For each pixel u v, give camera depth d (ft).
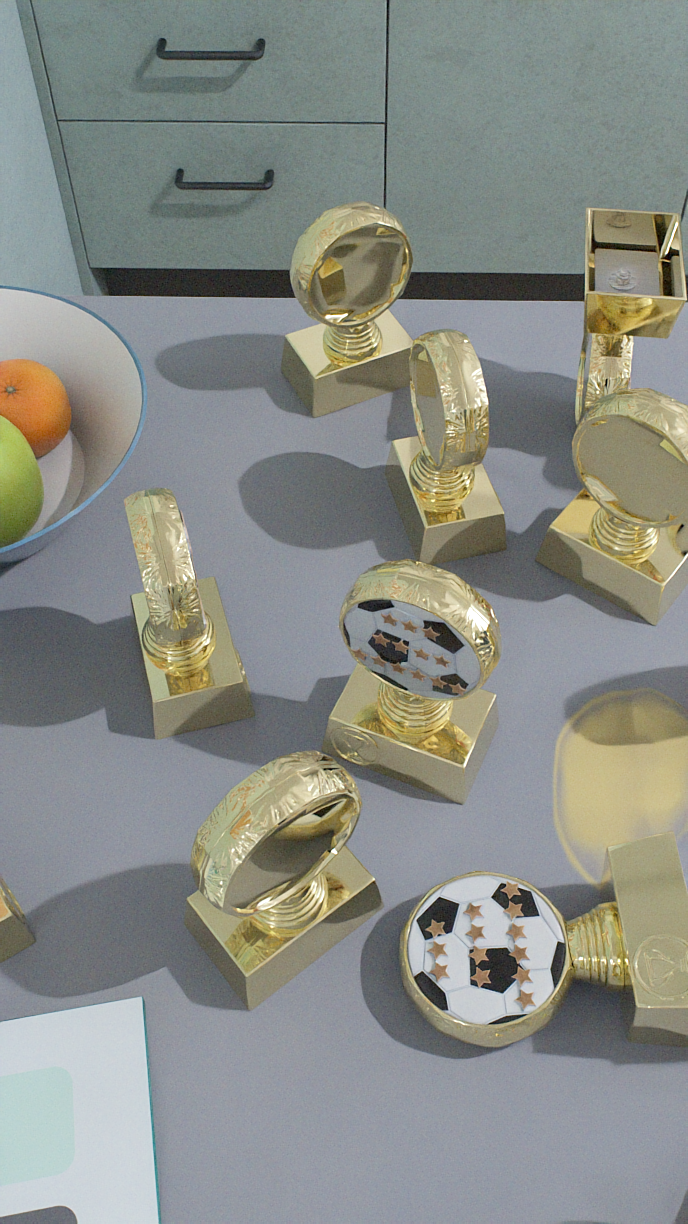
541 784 1.974
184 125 5.329
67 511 2.327
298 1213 1.586
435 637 1.725
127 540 2.310
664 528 2.181
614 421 1.963
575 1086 1.681
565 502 2.357
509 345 2.646
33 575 2.259
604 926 1.690
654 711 2.056
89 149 5.439
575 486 2.383
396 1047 1.716
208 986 1.774
